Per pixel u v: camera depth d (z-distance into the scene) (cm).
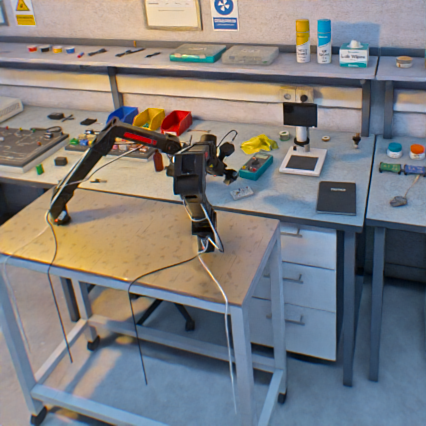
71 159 219.0
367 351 214.1
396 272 255.3
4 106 265.3
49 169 210.8
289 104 190.3
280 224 177.0
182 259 147.2
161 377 206.5
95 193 186.0
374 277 180.6
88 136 228.8
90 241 157.7
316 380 201.8
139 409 193.3
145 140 168.9
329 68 200.2
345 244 173.0
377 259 177.3
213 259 146.5
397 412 187.3
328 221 165.8
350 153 212.2
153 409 193.0
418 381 199.3
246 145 223.1
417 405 189.6
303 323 186.2
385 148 215.2
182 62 219.0
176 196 185.2
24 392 182.5
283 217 170.5
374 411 188.1
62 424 188.9
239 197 181.3
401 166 199.2
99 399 198.1
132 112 253.5
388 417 185.6
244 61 215.9
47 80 273.8
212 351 194.6
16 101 273.4
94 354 219.1
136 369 210.7
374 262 178.2
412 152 203.9
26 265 153.3
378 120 227.9
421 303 238.9
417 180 188.3
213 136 162.5
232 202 179.5
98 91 271.0
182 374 207.4
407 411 187.5
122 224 165.9
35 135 234.8
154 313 240.6
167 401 196.0
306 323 191.1
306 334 193.3
